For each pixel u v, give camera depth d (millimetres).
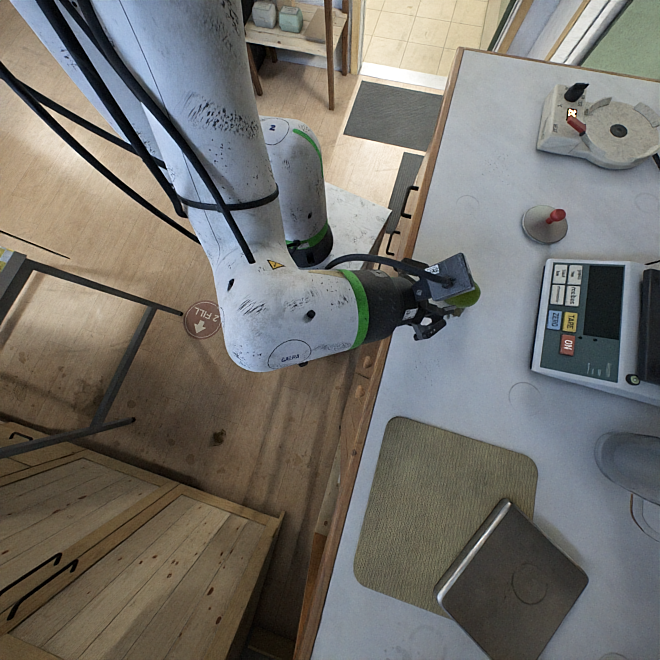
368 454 355
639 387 300
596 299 336
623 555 320
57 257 1459
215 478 1180
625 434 349
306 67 1704
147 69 126
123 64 126
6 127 1681
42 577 599
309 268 512
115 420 1160
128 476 1045
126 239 1468
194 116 141
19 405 1284
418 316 295
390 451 350
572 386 365
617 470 340
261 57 1656
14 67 1798
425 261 414
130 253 1448
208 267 1412
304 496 1151
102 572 653
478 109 476
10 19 1907
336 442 1196
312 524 1126
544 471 343
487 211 429
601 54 1004
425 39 1721
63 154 1617
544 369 338
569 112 425
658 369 286
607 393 361
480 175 445
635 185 430
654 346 295
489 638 292
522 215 426
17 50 1834
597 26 956
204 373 1287
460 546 324
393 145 1545
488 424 358
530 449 349
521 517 314
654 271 314
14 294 678
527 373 371
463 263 206
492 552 307
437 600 300
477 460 344
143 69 126
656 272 314
